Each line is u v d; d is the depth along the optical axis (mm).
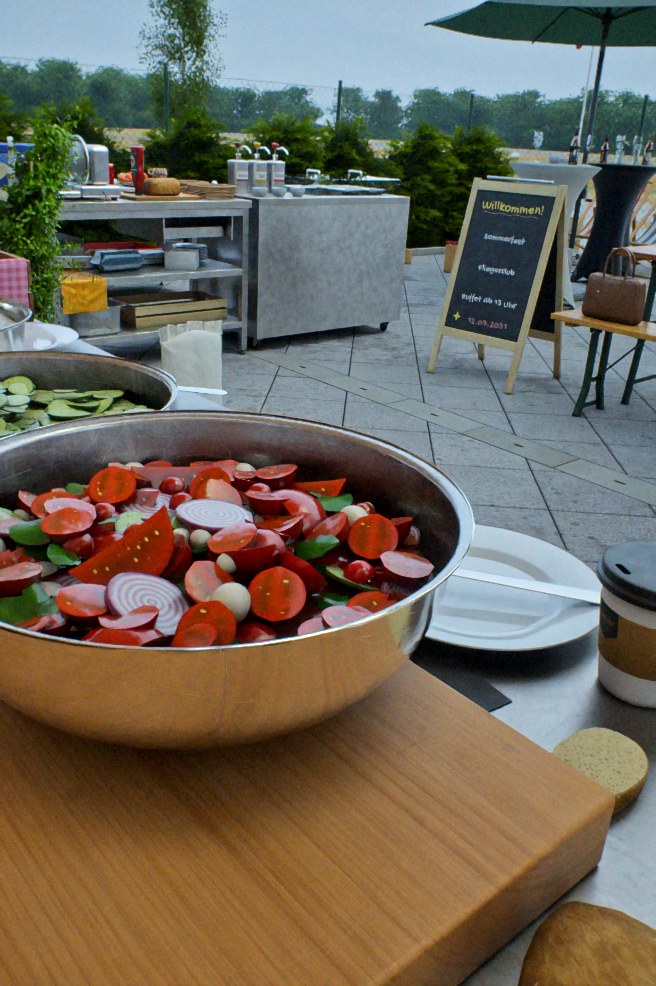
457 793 448
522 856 410
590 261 7998
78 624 417
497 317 4559
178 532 493
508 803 443
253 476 612
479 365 5071
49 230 3306
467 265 4674
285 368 4786
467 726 499
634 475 3500
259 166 5006
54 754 460
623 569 634
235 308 5137
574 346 5673
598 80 6914
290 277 5047
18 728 478
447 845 414
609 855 479
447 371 4905
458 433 3885
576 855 442
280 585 451
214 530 494
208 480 562
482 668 641
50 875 386
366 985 345
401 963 355
